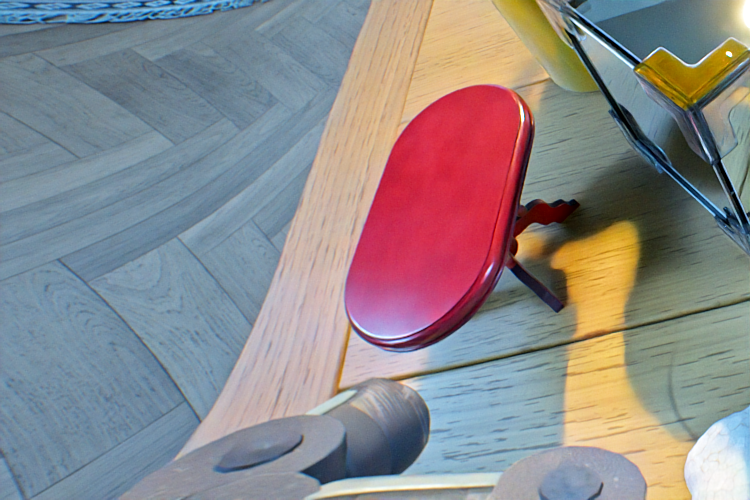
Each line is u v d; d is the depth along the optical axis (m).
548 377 0.257
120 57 2.163
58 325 1.453
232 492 0.062
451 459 0.246
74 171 1.802
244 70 1.997
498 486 0.064
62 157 1.849
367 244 0.238
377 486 0.062
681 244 0.278
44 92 2.066
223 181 1.666
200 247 1.523
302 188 1.561
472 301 0.213
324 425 0.089
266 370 0.296
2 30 2.309
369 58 0.435
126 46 2.205
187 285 1.451
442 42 0.421
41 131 1.938
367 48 0.444
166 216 1.623
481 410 0.256
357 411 0.095
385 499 0.059
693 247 0.275
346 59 1.867
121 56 2.167
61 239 1.632
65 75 2.119
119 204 1.686
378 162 0.365
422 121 0.273
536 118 0.351
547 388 0.254
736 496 0.186
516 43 0.397
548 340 0.267
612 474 0.068
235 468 0.079
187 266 1.491
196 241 1.540
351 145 0.382
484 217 0.230
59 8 2.374
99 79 2.090
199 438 0.283
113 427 1.255
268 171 1.643
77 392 1.327
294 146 1.678
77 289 1.513
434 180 0.249
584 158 0.324
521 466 0.068
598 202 0.304
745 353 0.242
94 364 1.363
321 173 0.374
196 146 1.793
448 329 0.211
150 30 2.258
